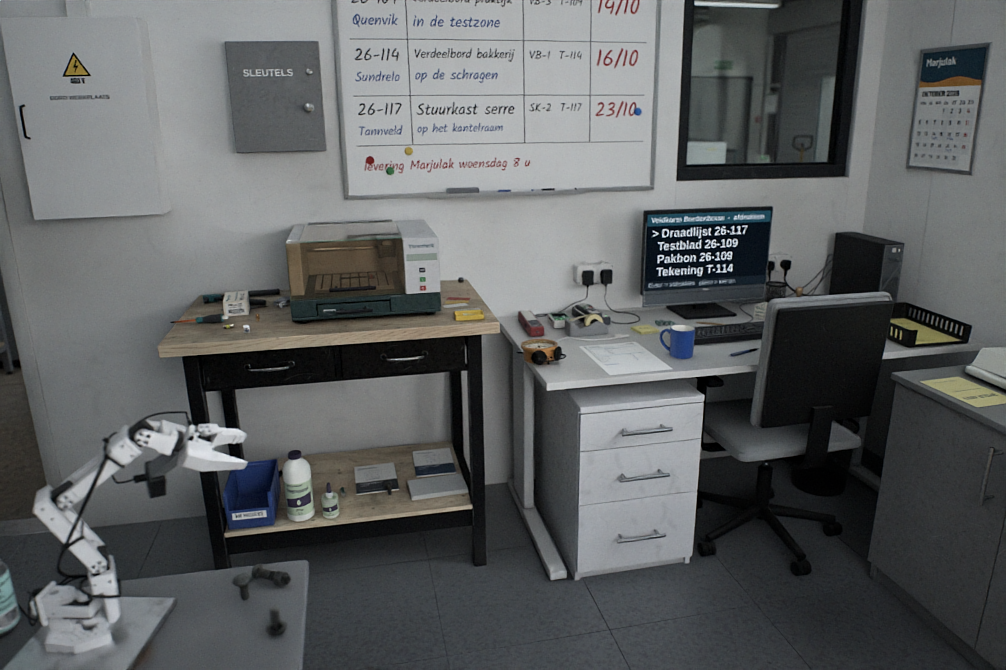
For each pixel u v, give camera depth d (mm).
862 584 2376
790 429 2470
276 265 2638
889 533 2275
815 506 2863
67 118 2239
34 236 2434
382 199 2654
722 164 2946
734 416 2570
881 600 2293
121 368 2619
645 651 2096
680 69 2757
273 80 2382
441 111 2600
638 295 2982
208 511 2244
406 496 2496
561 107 2689
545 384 2164
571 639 2151
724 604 2294
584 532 2358
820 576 2424
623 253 2917
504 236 2792
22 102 2199
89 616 1057
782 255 3014
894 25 2841
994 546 1876
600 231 2870
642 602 2312
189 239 2548
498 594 2361
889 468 2258
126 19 2199
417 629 2200
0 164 2351
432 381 2894
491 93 2620
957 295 2642
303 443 2850
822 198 3041
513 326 2737
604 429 2267
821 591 2346
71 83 2215
